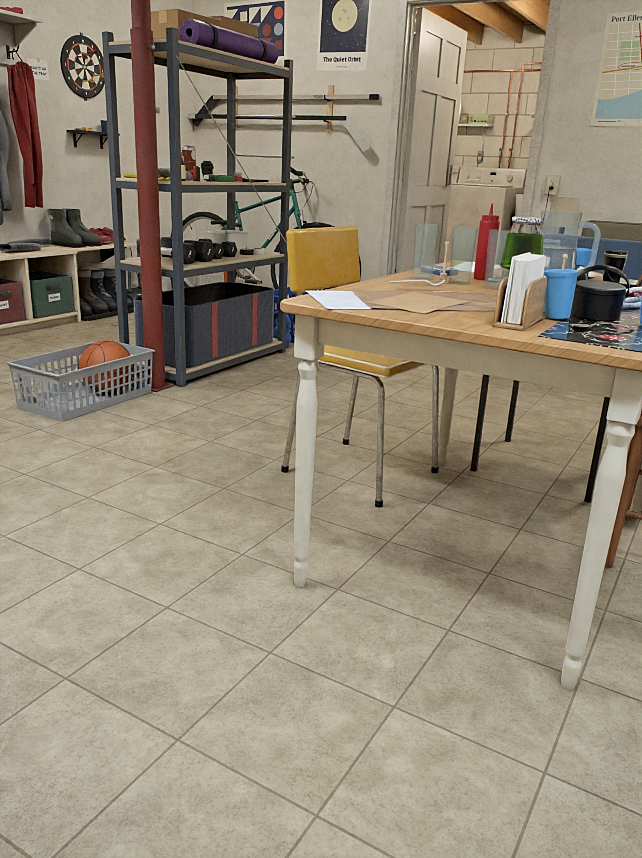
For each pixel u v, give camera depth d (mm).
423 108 4996
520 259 1352
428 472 2560
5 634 1591
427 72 4928
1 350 3850
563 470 2637
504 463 2674
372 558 1976
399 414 3154
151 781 1234
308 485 1716
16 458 2506
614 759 1331
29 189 4366
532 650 1626
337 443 2787
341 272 2444
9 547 1941
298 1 4908
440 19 4898
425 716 1413
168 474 2439
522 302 1370
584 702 1472
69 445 2640
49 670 1487
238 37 3251
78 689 1438
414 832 1164
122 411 3020
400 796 1229
